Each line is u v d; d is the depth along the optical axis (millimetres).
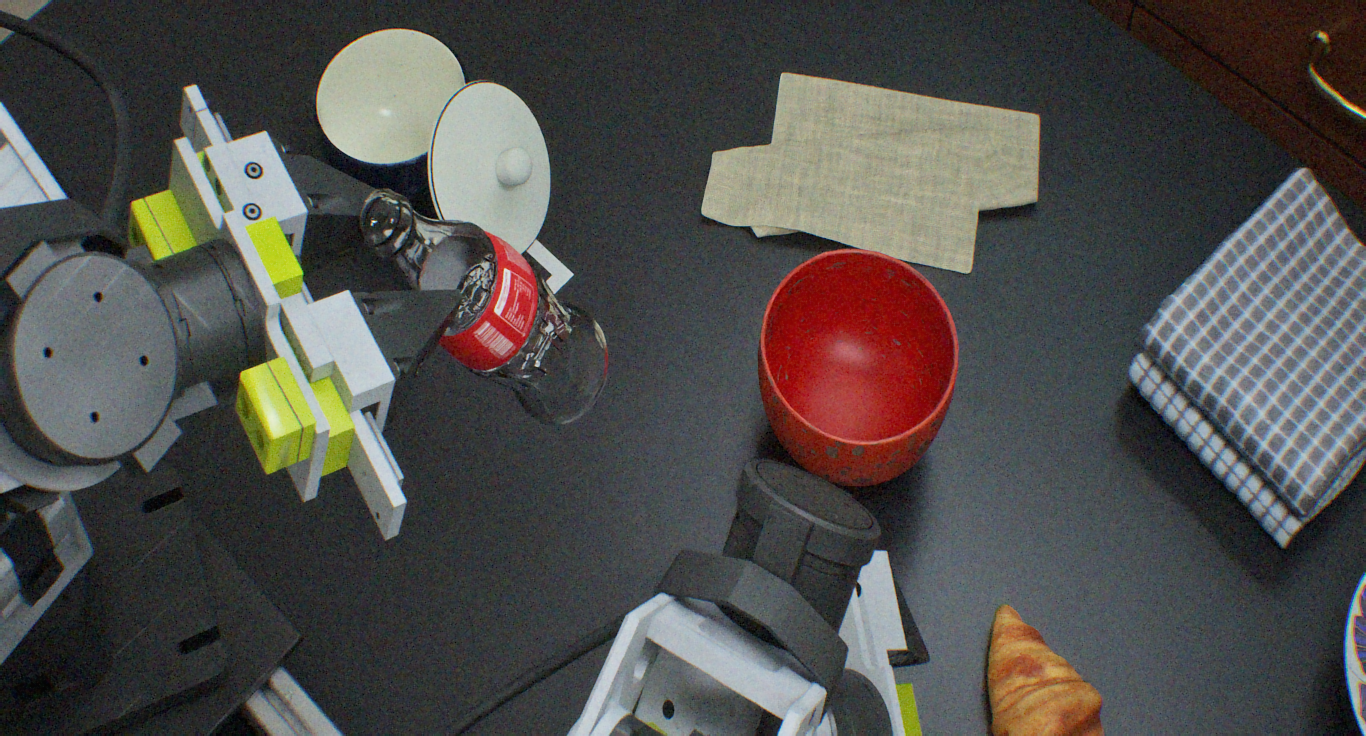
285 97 1273
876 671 826
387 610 1070
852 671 831
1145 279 1198
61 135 1255
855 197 1220
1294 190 1140
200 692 1000
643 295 1188
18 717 978
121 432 604
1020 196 1218
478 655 1056
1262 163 1251
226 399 722
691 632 700
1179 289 1102
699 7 1319
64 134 1255
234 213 728
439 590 1077
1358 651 1018
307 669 1049
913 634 897
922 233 1208
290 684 1011
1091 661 1056
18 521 864
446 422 1137
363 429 716
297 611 1068
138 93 1275
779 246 1209
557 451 1127
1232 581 1083
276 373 700
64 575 942
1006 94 1280
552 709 1039
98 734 984
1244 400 1070
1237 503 1111
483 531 1098
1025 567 1088
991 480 1119
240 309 712
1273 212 1131
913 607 1074
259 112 1265
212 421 708
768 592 706
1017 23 1315
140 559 1031
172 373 616
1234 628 1066
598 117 1264
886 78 1286
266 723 998
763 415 1142
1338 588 1080
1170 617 1070
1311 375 1076
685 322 1177
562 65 1289
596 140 1254
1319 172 1510
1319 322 1099
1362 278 1124
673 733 743
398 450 1126
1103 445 1132
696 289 1190
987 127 1248
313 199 765
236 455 1123
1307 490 1047
